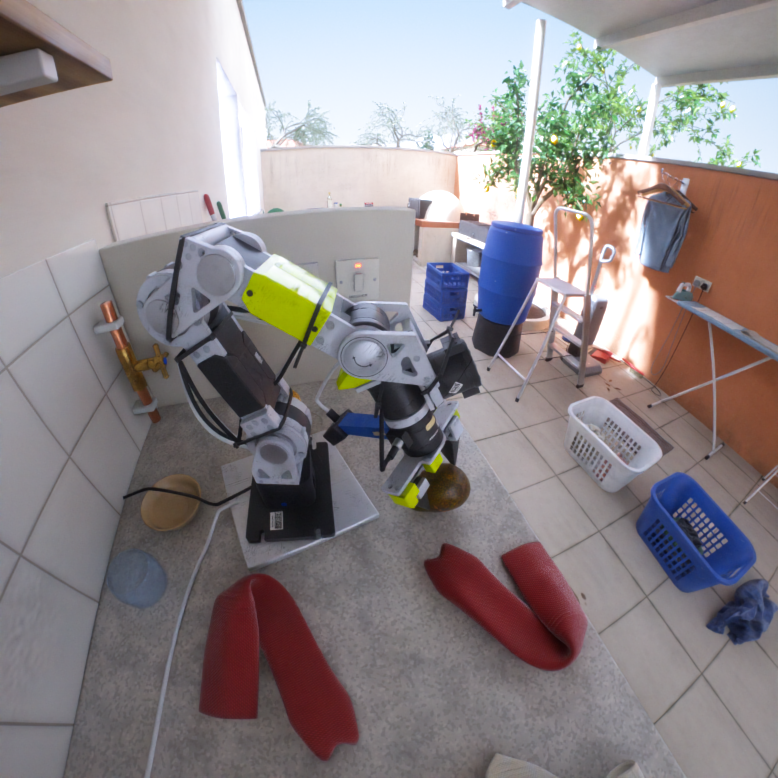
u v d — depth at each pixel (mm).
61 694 170
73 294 341
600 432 1700
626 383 2368
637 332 2478
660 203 1799
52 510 253
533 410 2051
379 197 4880
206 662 246
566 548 1235
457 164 4792
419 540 419
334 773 184
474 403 2099
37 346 267
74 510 291
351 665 278
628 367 2597
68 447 306
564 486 1530
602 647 273
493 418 1980
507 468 1646
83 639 229
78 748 150
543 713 224
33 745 121
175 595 316
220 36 1124
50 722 145
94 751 153
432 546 411
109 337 443
